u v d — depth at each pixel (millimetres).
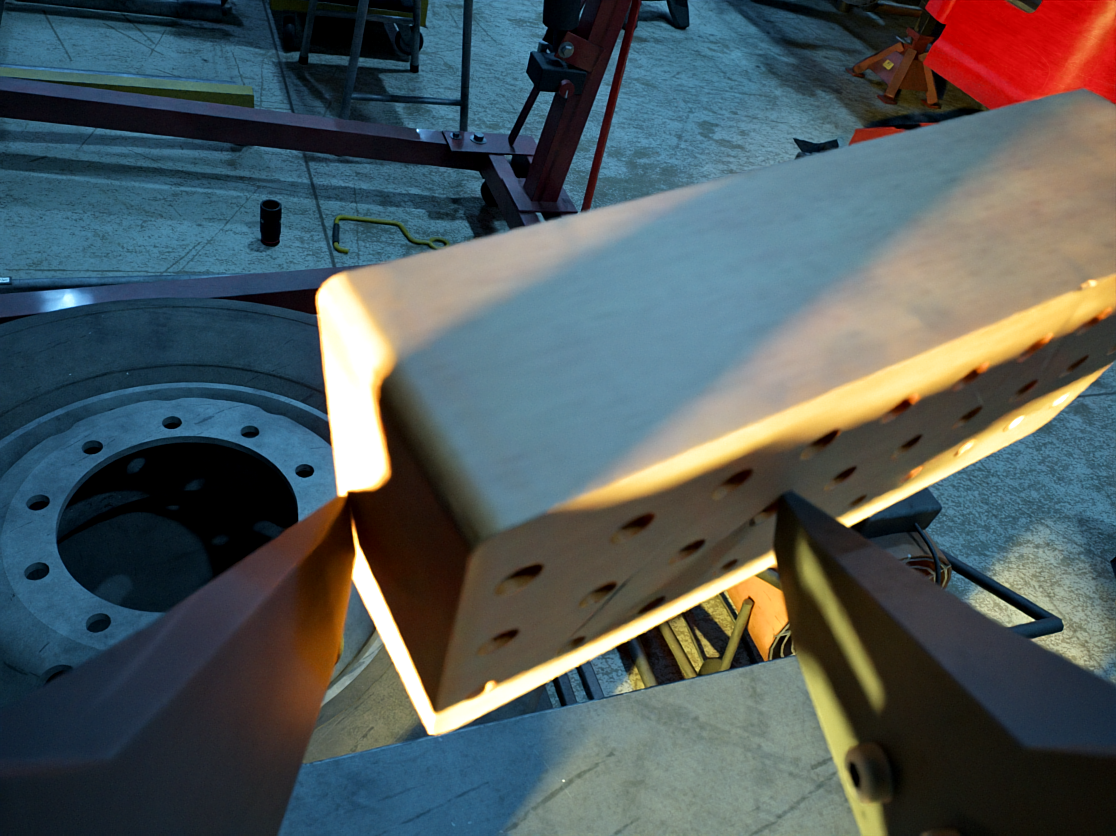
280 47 2863
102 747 72
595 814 394
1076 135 149
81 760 70
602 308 103
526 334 98
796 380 99
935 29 5037
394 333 96
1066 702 76
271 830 100
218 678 86
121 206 2069
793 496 121
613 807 398
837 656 104
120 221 2028
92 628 1313
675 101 3341
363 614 1126
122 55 2577
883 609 92
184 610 93
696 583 139
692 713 442
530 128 2880
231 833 91
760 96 3597
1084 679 79
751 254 114
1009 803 73
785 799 421
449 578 90
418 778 386
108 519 1452
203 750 84
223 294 1656
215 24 2868
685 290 107
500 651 112
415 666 120
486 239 109
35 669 945
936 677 82
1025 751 70
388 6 2901
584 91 1994
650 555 112
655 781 412
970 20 2867
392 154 2276
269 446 1219
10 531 1033
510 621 104
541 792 395
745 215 120
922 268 117
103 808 70
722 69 3716
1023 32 2721
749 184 125
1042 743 71
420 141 2266
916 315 110
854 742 101
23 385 1226
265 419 1255
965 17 2881
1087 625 1845
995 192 133
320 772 378
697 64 3687
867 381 101
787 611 120
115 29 2680
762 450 101
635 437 90
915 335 107
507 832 379
